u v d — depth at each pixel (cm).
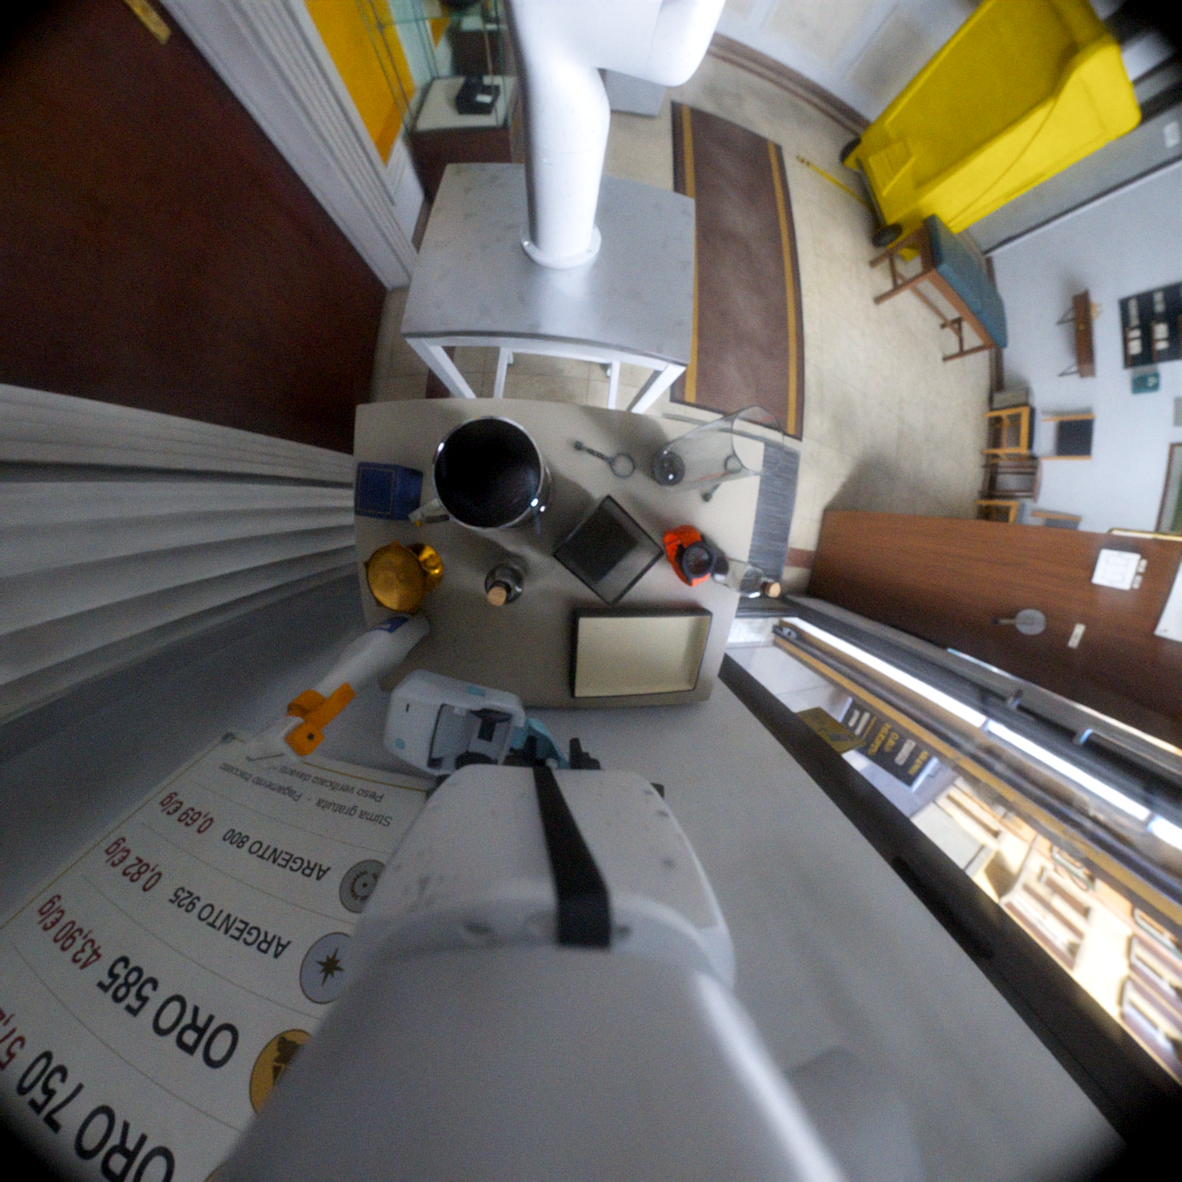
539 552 30.8
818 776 26.0
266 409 44.5
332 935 7.7
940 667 49.0
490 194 21.9
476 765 11.2
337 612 60.9
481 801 7.5
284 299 37.1
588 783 9.8
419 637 28.5
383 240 51.2
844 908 10.1
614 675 35.3
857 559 97.3
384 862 13.7
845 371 97.4
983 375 97.9
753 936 10.3
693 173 63.4
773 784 24.5
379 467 22.0
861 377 98.4
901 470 115.5
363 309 66.1
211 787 12.4
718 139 54.3
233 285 23.9
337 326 58.2
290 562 29.4
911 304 83.4
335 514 39.3
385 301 75.3
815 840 16.7
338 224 39.1
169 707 17.9
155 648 12.0
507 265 26.3
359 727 28.4
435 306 27.1
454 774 9.8
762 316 88.6
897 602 76.6
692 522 31.4
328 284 47.7
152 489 12.5
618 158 60.6
